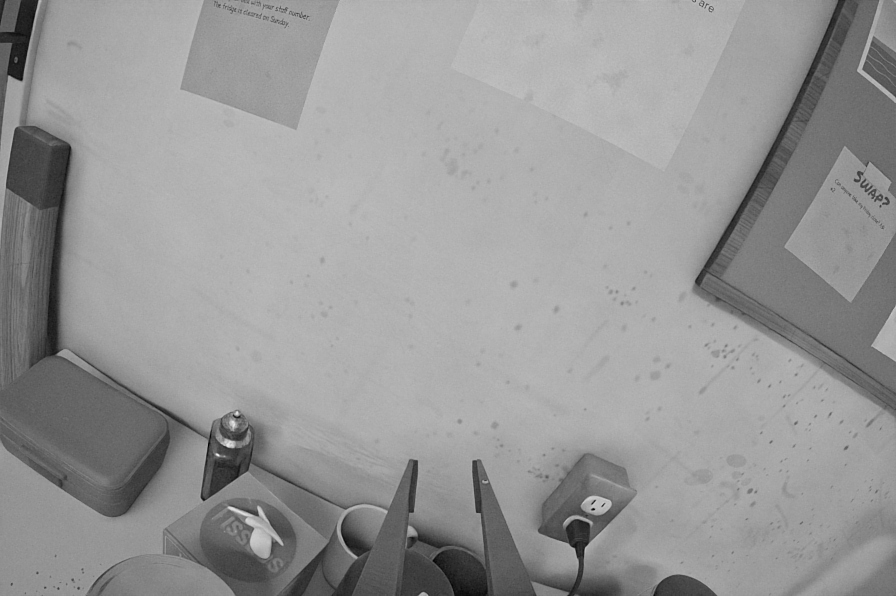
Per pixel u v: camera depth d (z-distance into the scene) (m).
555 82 0.386
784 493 0.509
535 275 0.453
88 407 0.453
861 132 0.337
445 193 0.437
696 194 0.401
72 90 0.448
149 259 0.515
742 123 0.370
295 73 0.413
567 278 0.450
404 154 0.429
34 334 0.527
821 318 0.409
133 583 0.233
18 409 0.394
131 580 0.234
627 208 0.417
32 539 0.345
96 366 0.602
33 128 0.457
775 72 0.346
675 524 0.548
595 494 0.488
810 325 0.414
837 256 0.383
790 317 0.415
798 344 0.419
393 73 0.403
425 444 0.548
